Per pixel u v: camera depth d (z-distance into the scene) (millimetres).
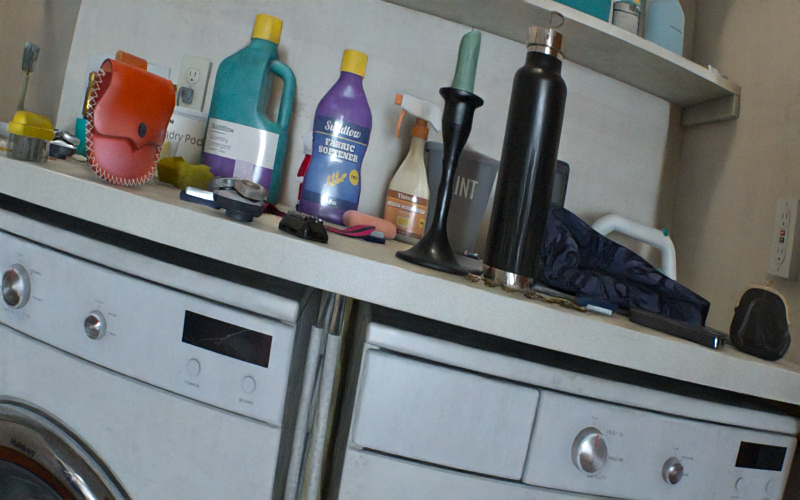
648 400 769
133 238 822
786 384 713
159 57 1422
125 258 718
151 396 731
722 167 1294
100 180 699
